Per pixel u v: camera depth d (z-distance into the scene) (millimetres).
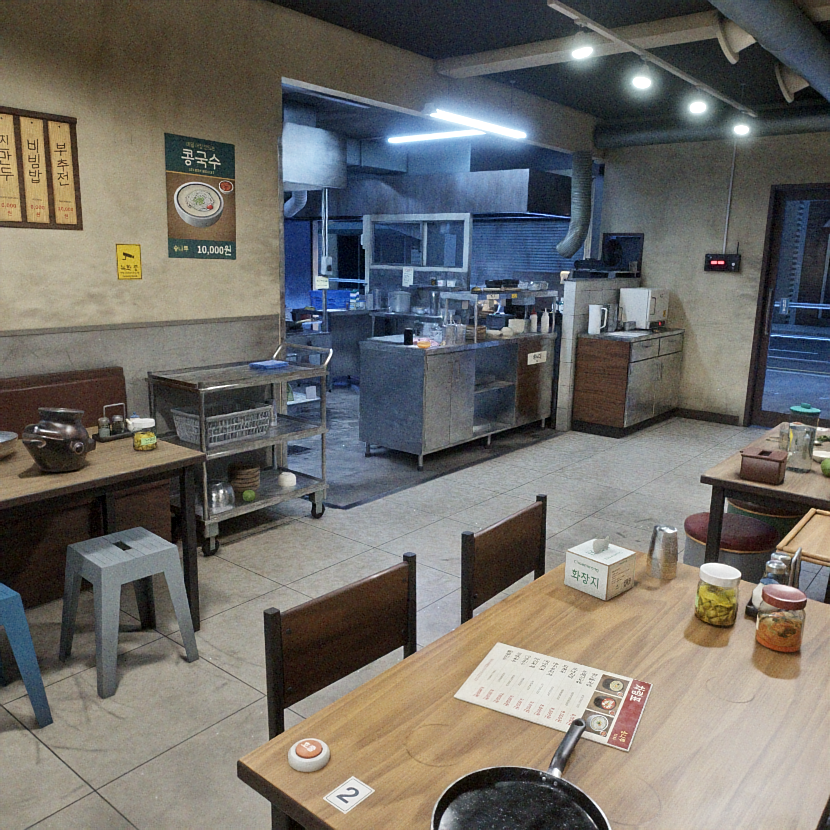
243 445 3644
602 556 1683
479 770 1056
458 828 975
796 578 1670
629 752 1147
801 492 2473
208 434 3586
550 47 4563
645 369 6300
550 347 6258
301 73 4234
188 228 3817
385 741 1160
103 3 3320
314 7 4072
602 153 7193
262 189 4144
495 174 7348
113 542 2641
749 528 2899
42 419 2462
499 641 1469
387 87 4786
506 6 3983
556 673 1355
